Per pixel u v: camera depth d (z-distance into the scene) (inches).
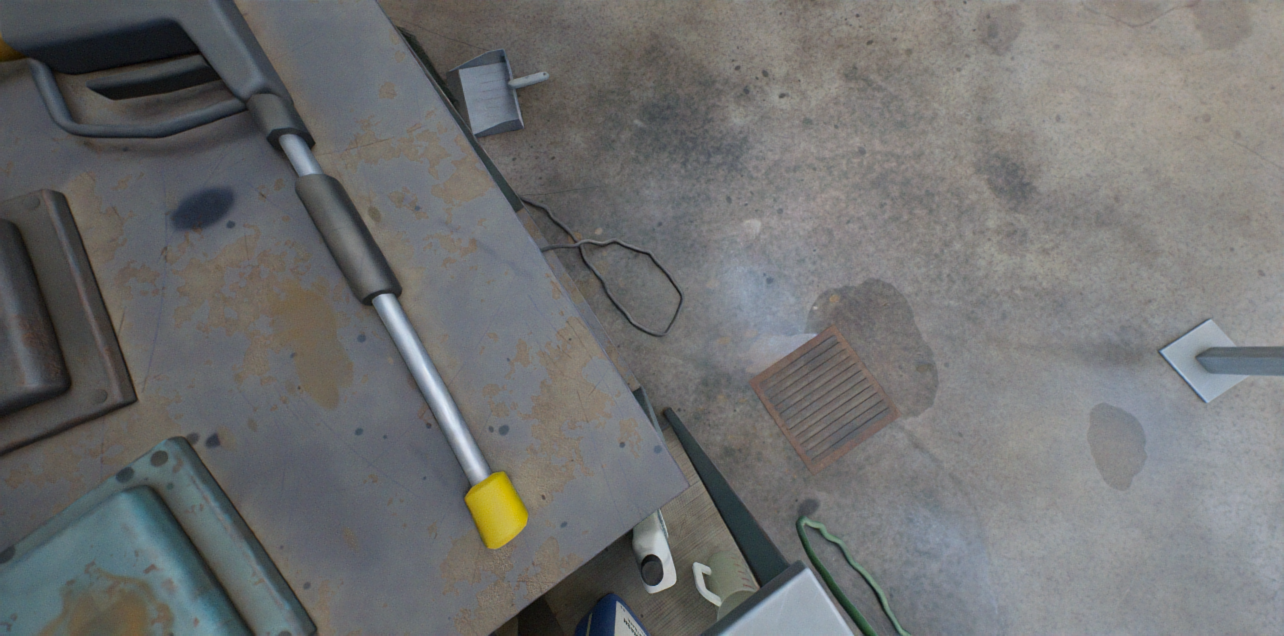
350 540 12.06
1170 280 46.23
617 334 44.42
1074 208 47.08
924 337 45.01
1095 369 44.91
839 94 48.39
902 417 43.90
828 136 47.73
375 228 13.21
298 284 12.94
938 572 42.10
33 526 12.01
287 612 11.42
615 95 47.91
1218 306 45.96
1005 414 44.15
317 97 13.71
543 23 48.83
